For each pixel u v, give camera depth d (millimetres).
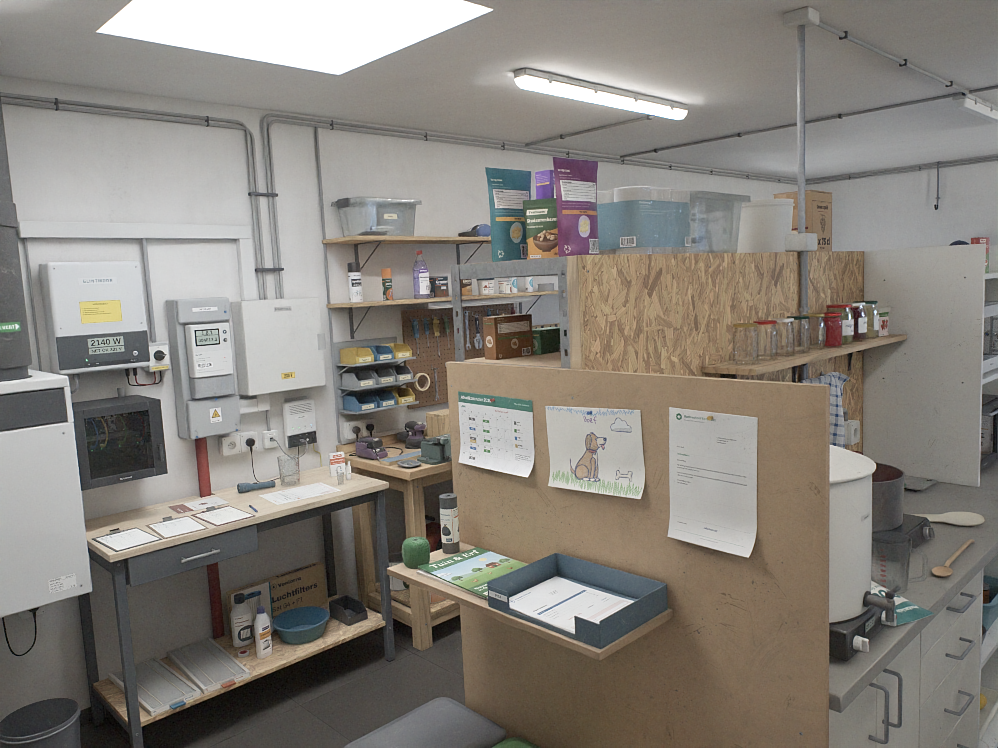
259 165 3589
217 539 2960
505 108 3799
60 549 2590
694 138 4895
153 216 3269
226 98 3350
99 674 3210
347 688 3375
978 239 2973
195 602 3481
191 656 3279
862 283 3067
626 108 3624
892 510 2247
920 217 6770
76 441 2859
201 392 3295
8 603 2492
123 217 3186
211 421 3352
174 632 3421
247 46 2796
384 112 3760
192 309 3279
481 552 2148
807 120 4478
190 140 3362
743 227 2969
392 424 4198
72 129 3038
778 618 1570
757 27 2722
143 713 2877
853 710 1671
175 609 3419
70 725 2675
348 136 3915
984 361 2900
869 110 4214
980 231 6454
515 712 2198
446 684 3369
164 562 2824
